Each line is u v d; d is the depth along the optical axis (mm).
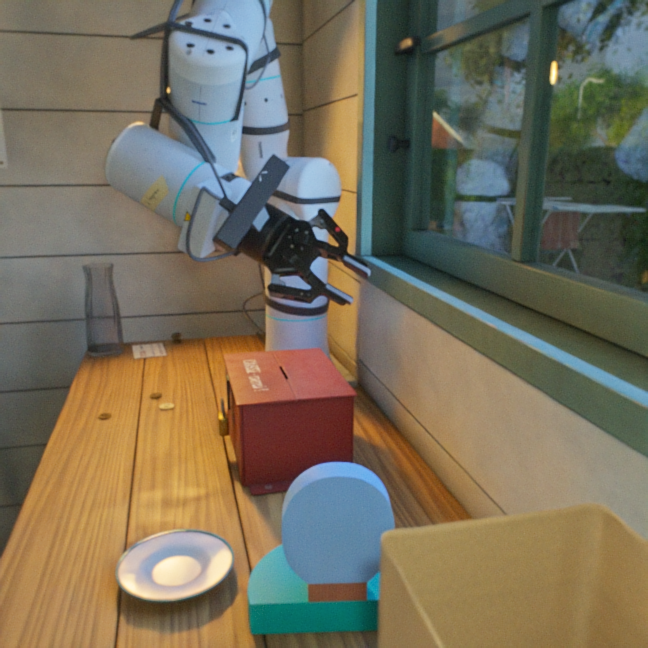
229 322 1768
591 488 573
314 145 1559
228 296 1749
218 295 1741
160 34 1549
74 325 1671
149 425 1076
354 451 984
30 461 1732
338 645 595
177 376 1314
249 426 855
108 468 928
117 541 753
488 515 772
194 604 648
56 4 1481
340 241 822
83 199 1600
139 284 1684
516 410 693
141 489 870
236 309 1763
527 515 336
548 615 357
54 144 1553
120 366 1375
